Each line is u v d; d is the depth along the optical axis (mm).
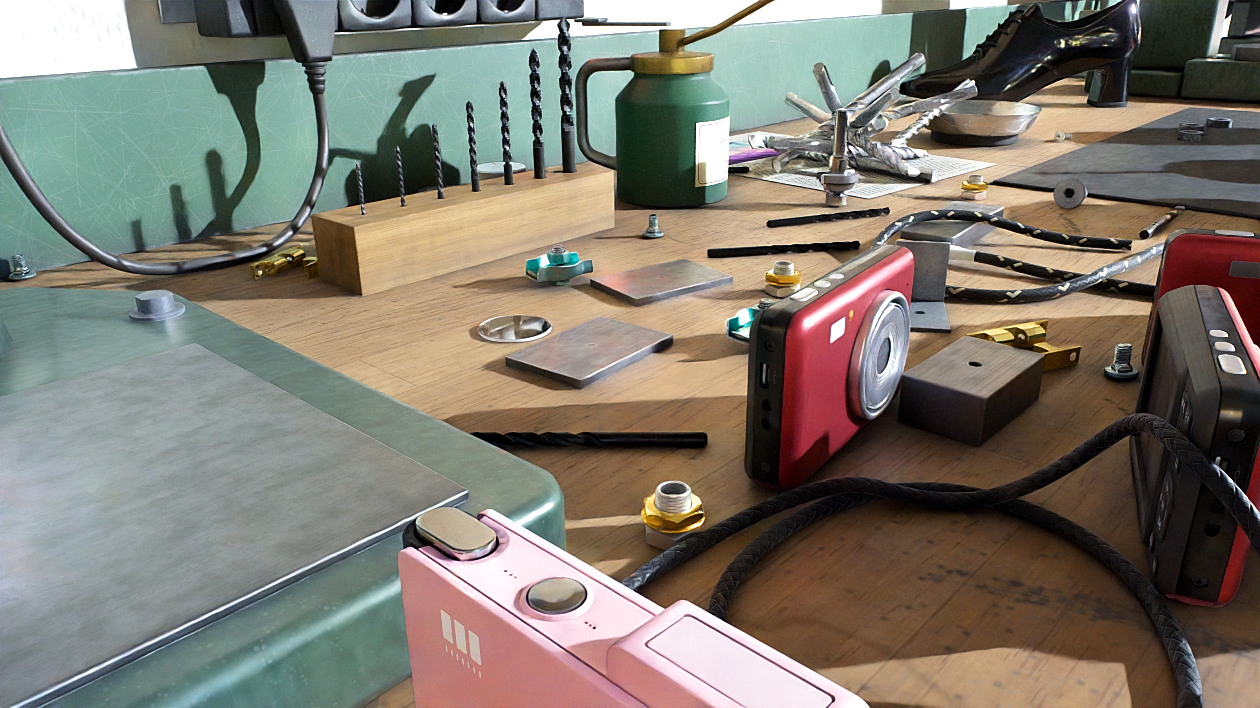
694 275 477
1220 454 212
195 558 201
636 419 332
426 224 483
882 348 307
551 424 329
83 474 236
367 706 203
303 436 254
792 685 109
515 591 136
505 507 224
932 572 245
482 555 145
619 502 280
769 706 106
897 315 309
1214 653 215
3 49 490
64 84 499
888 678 209
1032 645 218
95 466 240
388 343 405
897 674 210
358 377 370
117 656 172
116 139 524
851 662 214
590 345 389
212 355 310
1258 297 330
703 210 626
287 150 598
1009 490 267
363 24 591
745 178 723
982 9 1270
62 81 498
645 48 814
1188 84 1115
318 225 475
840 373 287
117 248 538
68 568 198
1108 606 231
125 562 200
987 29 1296
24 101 487
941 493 272
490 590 137
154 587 191
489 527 150
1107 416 330
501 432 324
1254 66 1066
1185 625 224
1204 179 683
